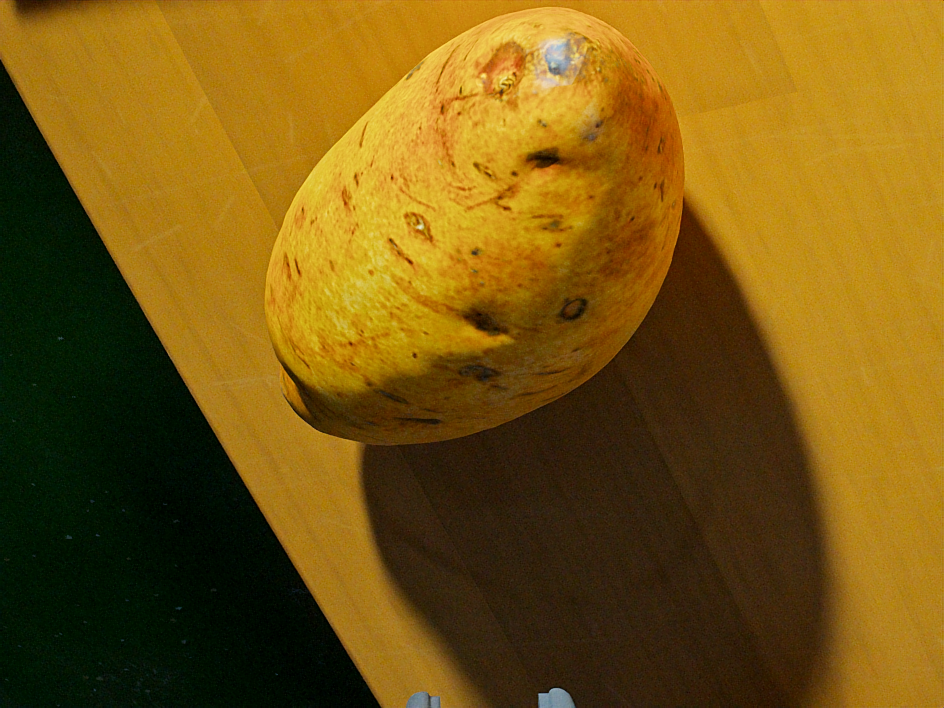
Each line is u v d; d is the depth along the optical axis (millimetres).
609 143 290
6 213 1509
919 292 347
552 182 292
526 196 293
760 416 371
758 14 329
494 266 302
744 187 347
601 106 286
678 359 370
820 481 375
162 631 1711
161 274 398
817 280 352
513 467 396
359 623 434
